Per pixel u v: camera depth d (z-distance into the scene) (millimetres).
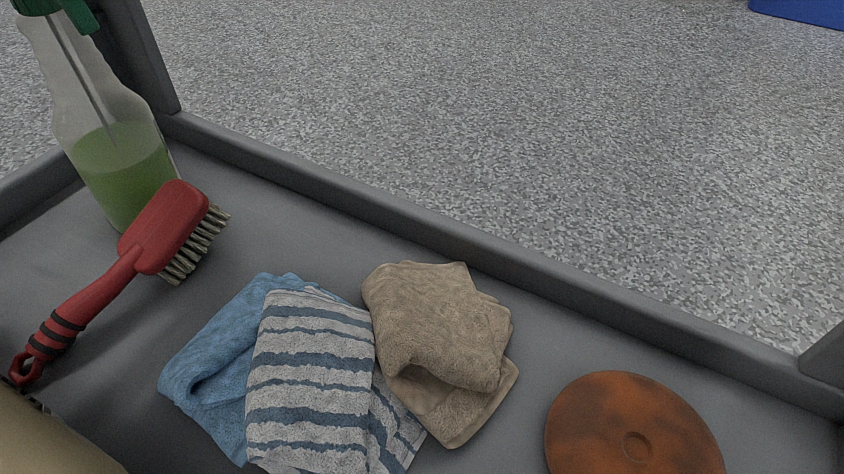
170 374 396
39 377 433
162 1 1438
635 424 400
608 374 429
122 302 495
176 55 1241
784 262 841
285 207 587
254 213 579
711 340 439
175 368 400
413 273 501
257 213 579
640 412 407
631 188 955
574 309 500
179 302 496
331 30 1346
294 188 603
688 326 445
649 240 867
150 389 436
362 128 1061
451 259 541
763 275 822
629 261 835
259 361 375
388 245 552
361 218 576
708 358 454
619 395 416
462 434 402
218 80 1171
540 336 480
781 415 434
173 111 633
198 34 1315
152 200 491
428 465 399
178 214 478
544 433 406
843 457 405
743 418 431
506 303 504
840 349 383
